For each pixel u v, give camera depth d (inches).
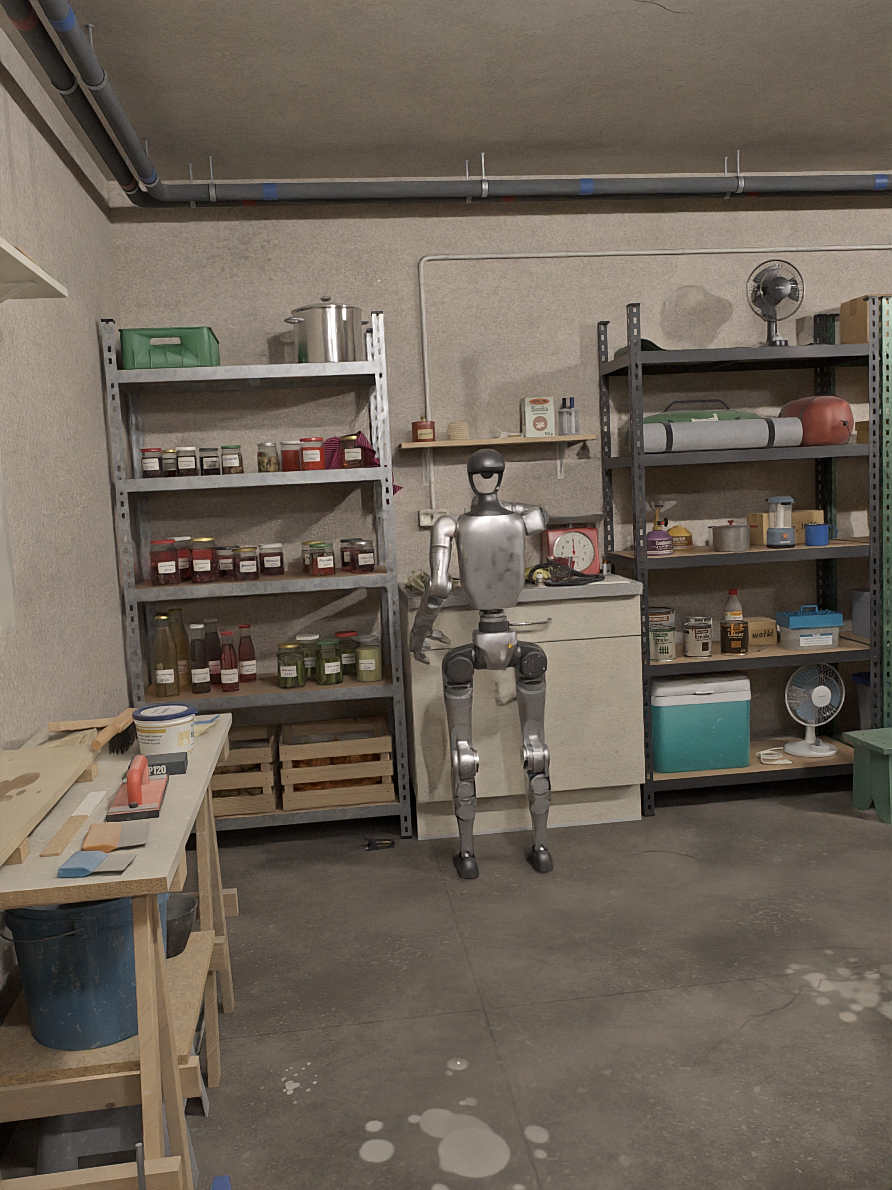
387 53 103.77
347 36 99.40
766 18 100.09
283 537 148.90
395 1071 83.75
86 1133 68.33
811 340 155.95
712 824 138.19
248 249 144.15
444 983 98.05
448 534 119.15
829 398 141.81
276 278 145.04
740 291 153.76
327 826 145.31
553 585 134.11
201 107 115.73
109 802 66.84
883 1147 71.49
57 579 101.31
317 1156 73.58
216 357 136.35
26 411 94.18
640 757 137.99
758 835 133.20
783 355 138.31
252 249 144.22
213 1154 74.39
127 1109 68.74
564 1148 73.09
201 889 84.14
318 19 95.49
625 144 136.26
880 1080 79.23
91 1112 68.42
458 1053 85.92
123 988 66.60
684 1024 88.65
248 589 132.44
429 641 132.67
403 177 145.83
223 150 130.60
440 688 133.50
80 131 121.33
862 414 158.21
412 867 128.14
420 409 149.51
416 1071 83.60
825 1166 69.85
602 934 106.80
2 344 88.16
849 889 114.94
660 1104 77.62
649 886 118.57
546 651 134.80
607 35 102.14
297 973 101.58
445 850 133.48
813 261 154.72
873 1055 82.61
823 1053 83.24
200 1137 76.43
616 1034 87.61
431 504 150.48
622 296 151.57
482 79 111.74
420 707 133.42
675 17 98.86
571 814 140.27
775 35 104.15
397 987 97.73
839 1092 77.98
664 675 148.76
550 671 135.15
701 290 152.99
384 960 103.43
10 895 52.42
